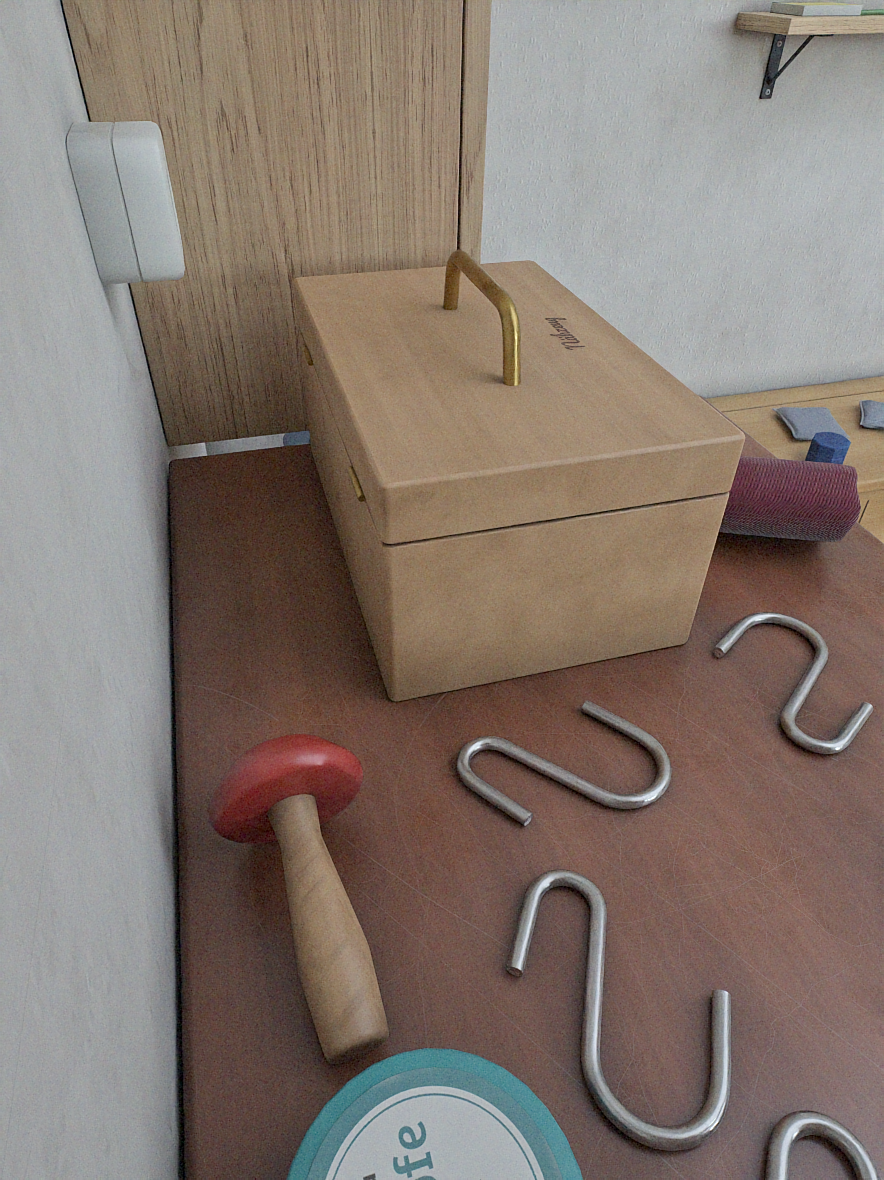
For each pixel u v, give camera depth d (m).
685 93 1.214
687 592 0.406
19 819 0.159
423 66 0.508
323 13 0.477
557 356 0.420
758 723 0.389
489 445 0.342
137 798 0.278
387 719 0.387
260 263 0.553
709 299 1.445
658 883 0.321
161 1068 0.248
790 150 1.316
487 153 1.186
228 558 0.488
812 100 1.276
